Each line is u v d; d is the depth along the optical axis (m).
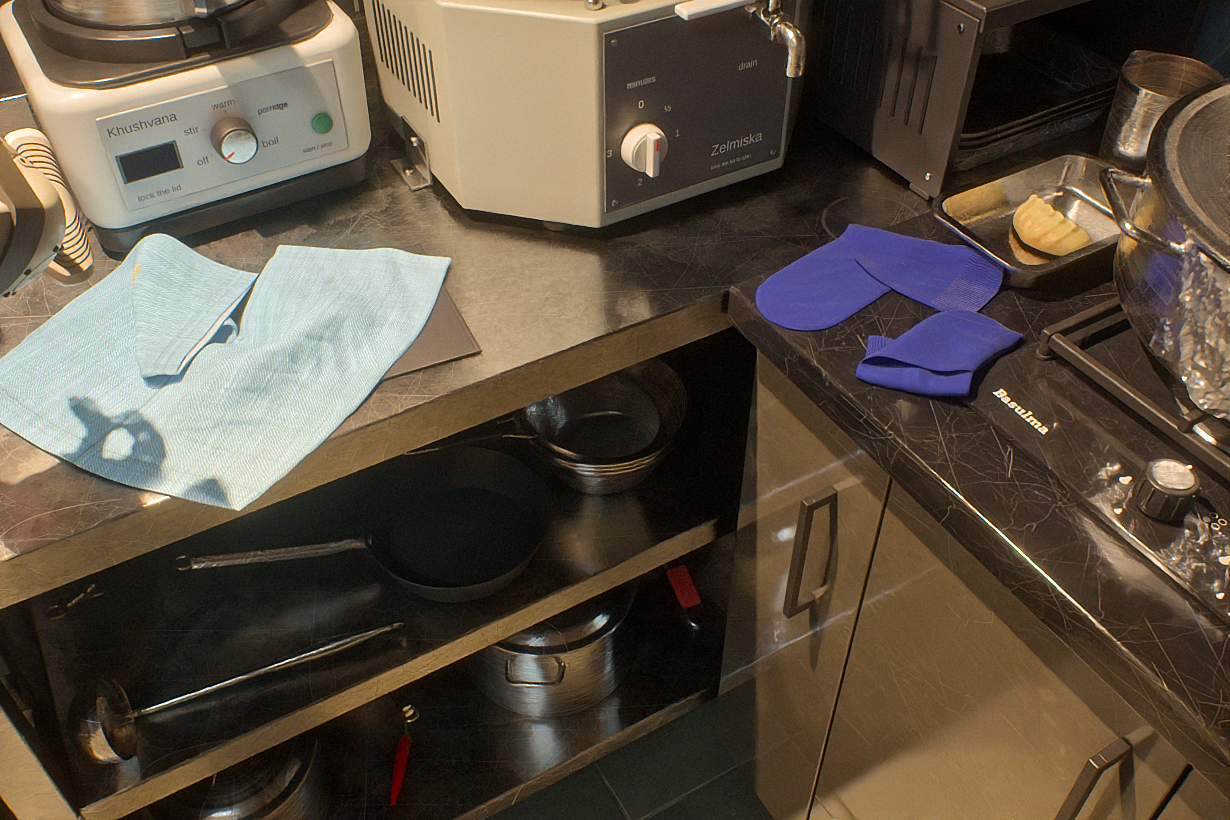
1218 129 0.855
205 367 0.874
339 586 1.169
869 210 1.080
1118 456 0.812
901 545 0.946
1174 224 0.785
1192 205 0.779
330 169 1.074
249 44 0.960
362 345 0.921
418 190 1.110
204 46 0.957
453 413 0.906
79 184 0.962
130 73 0.922
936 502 0.820
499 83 0.957
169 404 0.860
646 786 1.577
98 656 1.108
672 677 1.486
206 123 0.971
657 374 1.296
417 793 1.368
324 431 0.857
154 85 0.933
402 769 1.375
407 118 1.112
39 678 1.585
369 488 1.271
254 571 1.184
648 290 0.989
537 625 1.350
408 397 0.889
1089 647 0.728
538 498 1.212
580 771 1.594
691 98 0.993
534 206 1.034
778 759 1.347
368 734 1.427
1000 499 0.793
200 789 1.221
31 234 0.466
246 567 1.188
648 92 0.964
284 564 1.191
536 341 0.938
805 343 0.919
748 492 1.166
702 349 1.446
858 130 1.146
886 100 1.093
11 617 1.495
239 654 1.108
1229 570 0.735
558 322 0.957
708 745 1.623
